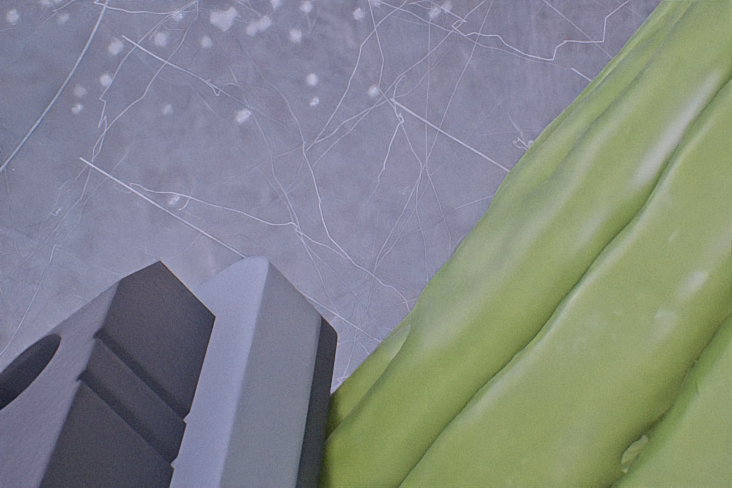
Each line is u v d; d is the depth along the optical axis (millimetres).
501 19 311
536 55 316
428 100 307
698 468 75
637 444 79
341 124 300
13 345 278
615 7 323
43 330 280
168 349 90
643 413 78
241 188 293
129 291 90
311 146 298
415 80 305
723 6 78
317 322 99
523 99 316
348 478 88
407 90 305
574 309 78
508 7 312
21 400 85
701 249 74
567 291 81
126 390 84
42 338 91
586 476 78
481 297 84
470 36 309
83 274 282
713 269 74
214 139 289
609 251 78
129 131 282
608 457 78
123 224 284
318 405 92
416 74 305
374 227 306
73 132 277
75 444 77
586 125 84
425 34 305
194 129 287
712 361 75
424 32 304
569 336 78
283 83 293
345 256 304
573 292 79
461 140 312
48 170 276
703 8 79
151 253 287
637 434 78
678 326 75
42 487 73
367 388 94
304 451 87
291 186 297
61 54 274
